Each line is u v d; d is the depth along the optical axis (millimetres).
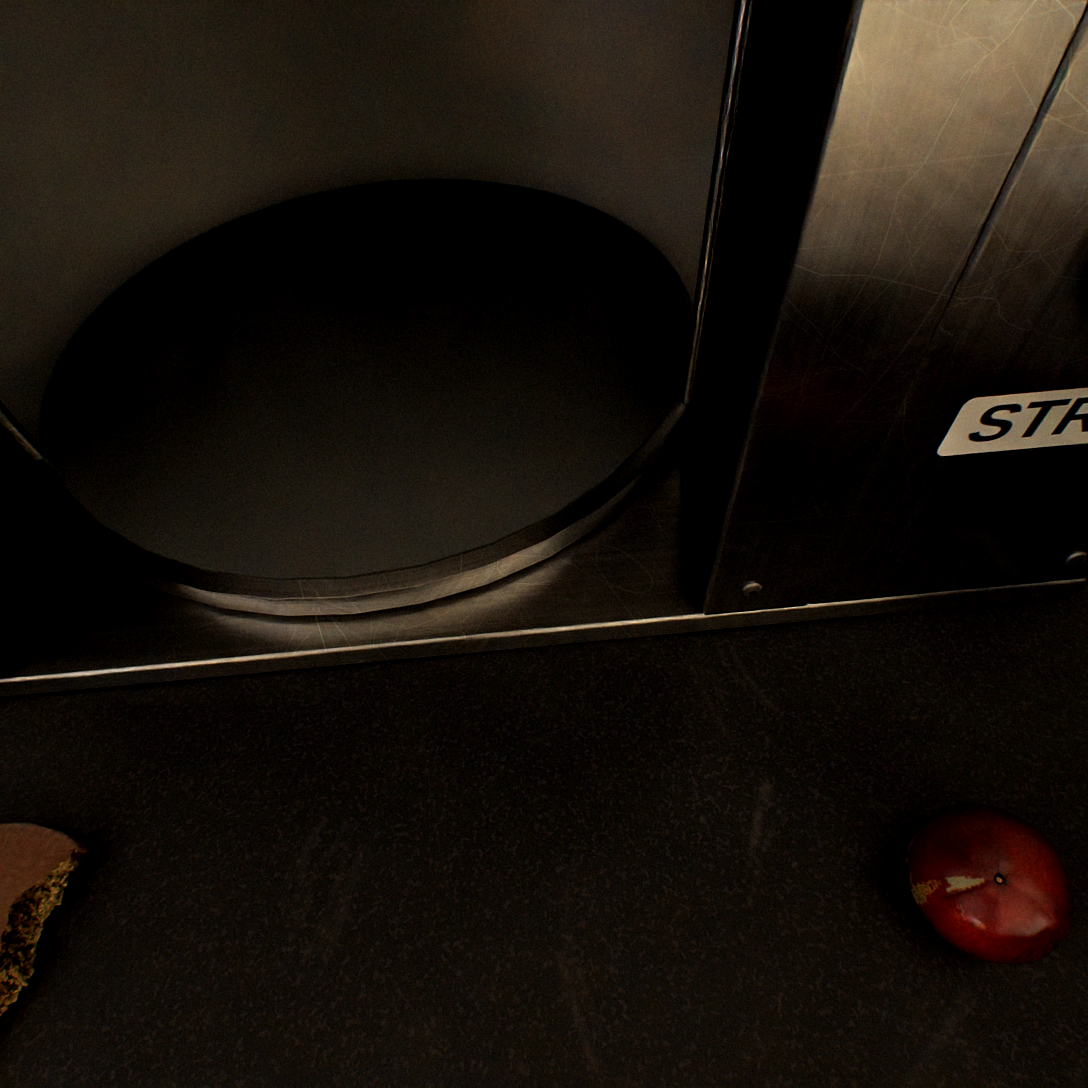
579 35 351
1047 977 191
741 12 190
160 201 385
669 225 361
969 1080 178
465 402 305
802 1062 181
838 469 193
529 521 260
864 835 216
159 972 199
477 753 236
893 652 255
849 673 250
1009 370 170
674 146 333
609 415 296
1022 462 198
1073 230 141
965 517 217
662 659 256
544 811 224
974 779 225
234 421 302
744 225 284
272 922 206
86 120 339
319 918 206
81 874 216
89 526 269
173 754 240
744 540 216
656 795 225
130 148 361
